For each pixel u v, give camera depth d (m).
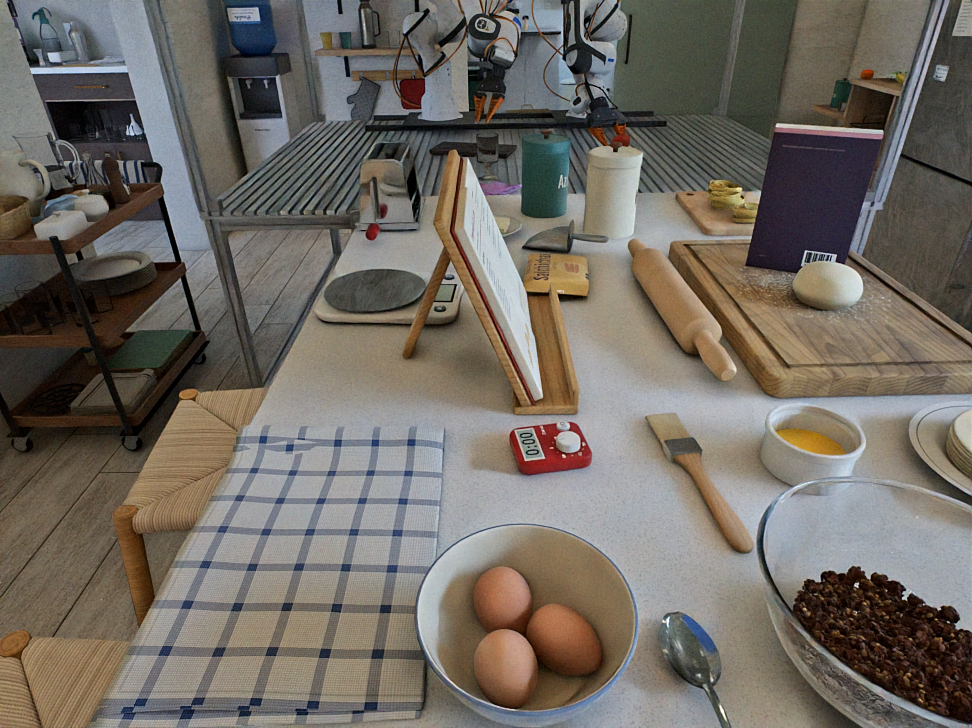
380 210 1.248
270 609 0.495
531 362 0.726
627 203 1.187
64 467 2.038
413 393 0.765
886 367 0.744
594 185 1.183
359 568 0.529
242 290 3.214
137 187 2.212
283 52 4.019
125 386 2.136
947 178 2.309
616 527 0.572
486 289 0.646
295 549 0.548
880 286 0.940
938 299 2.361
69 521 1.830
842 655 0.435
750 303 0.897
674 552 0.546
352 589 0.511
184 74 3.400
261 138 3.941
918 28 3.419
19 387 2.180
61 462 2.060
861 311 0.870
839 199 0.909
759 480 0.623
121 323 1.951
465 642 0.459
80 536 1.779
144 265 2.197
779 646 0.468
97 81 3.706
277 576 0.523
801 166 0.910
